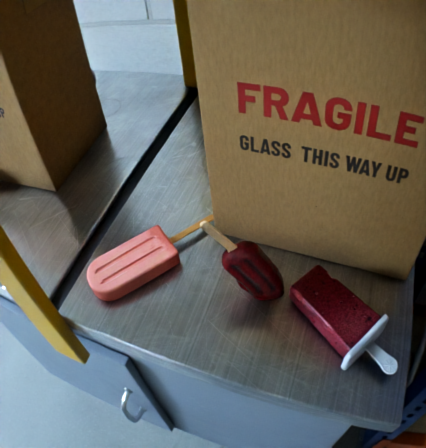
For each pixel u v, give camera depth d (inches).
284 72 12.74
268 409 22.44
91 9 33.22
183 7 26.07
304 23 11.20
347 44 11.08
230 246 15.72
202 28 12.72
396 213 14.87
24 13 17.76
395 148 12.90
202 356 16.18
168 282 18.87
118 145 26.82
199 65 13.88
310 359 15.54
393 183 13.96
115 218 22.14
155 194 23.08
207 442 41.52
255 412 23.84
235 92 14.12
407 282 17.31
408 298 16.74
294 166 15.47
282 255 19.25
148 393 29.13
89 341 25.73
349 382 14.63
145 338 16.98
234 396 22.82
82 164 25.87
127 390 29.17
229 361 15.91
